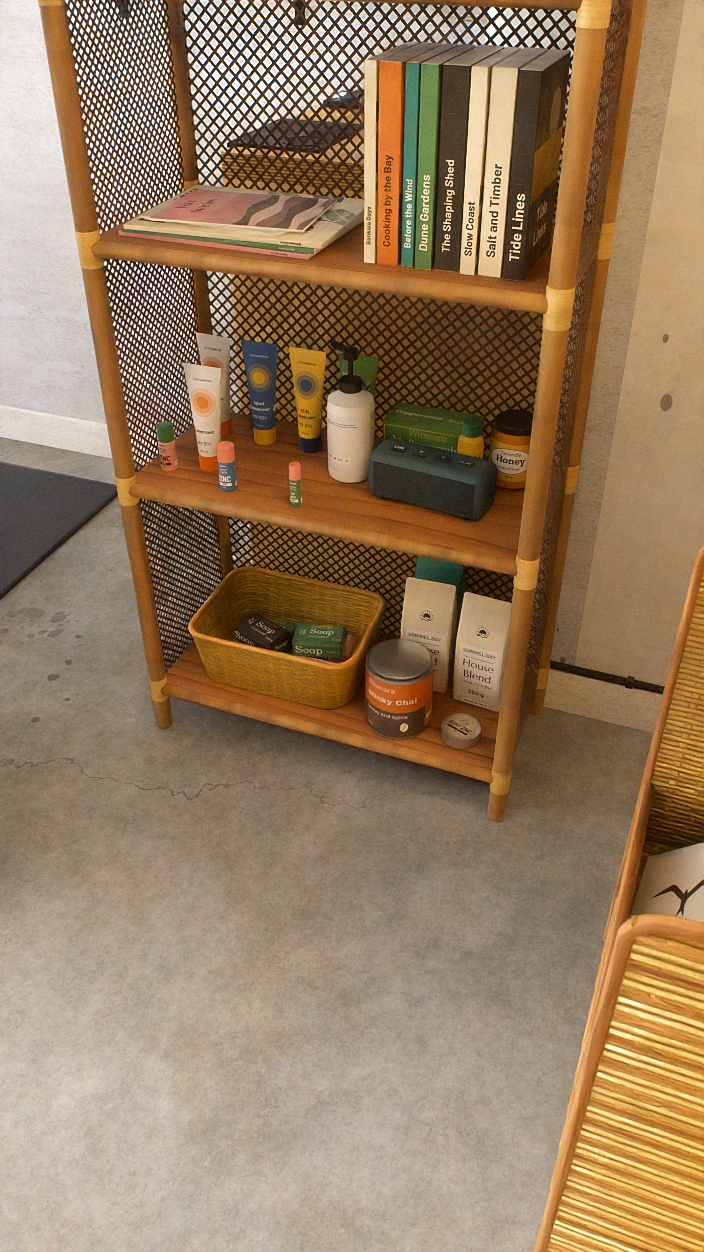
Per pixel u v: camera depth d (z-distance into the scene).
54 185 2.247
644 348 1.428
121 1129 1.240
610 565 1.651
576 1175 0.630
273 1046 1.327
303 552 1.834
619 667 1.762
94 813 1.654
